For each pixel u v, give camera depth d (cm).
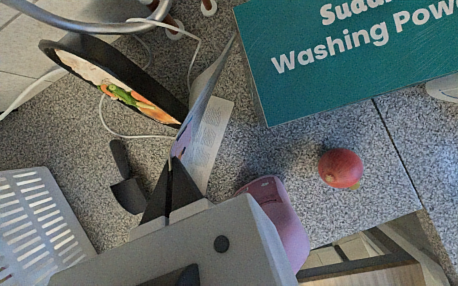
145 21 22.8
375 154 36.1
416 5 12.9
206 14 36.5
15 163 46.8
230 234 7.2
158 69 39.5
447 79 29.4
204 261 7.0
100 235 46.1
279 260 7.4
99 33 22.0
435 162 35.0
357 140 36.2
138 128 41.6
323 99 14.3
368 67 13.7
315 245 39.7
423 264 56.4
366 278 46.7
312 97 14.4
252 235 6.9
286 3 13.9
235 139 39.2
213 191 41.1
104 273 8.2
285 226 19.8
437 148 34.7
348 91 14.0
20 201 37.4
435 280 54.3
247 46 14.6
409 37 13.2
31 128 45.0
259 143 38.7
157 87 26.6
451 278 39.2
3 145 46.6
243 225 7.2
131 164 42.8
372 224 37.7
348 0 13.4
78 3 29.4
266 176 37.5
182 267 6.9
